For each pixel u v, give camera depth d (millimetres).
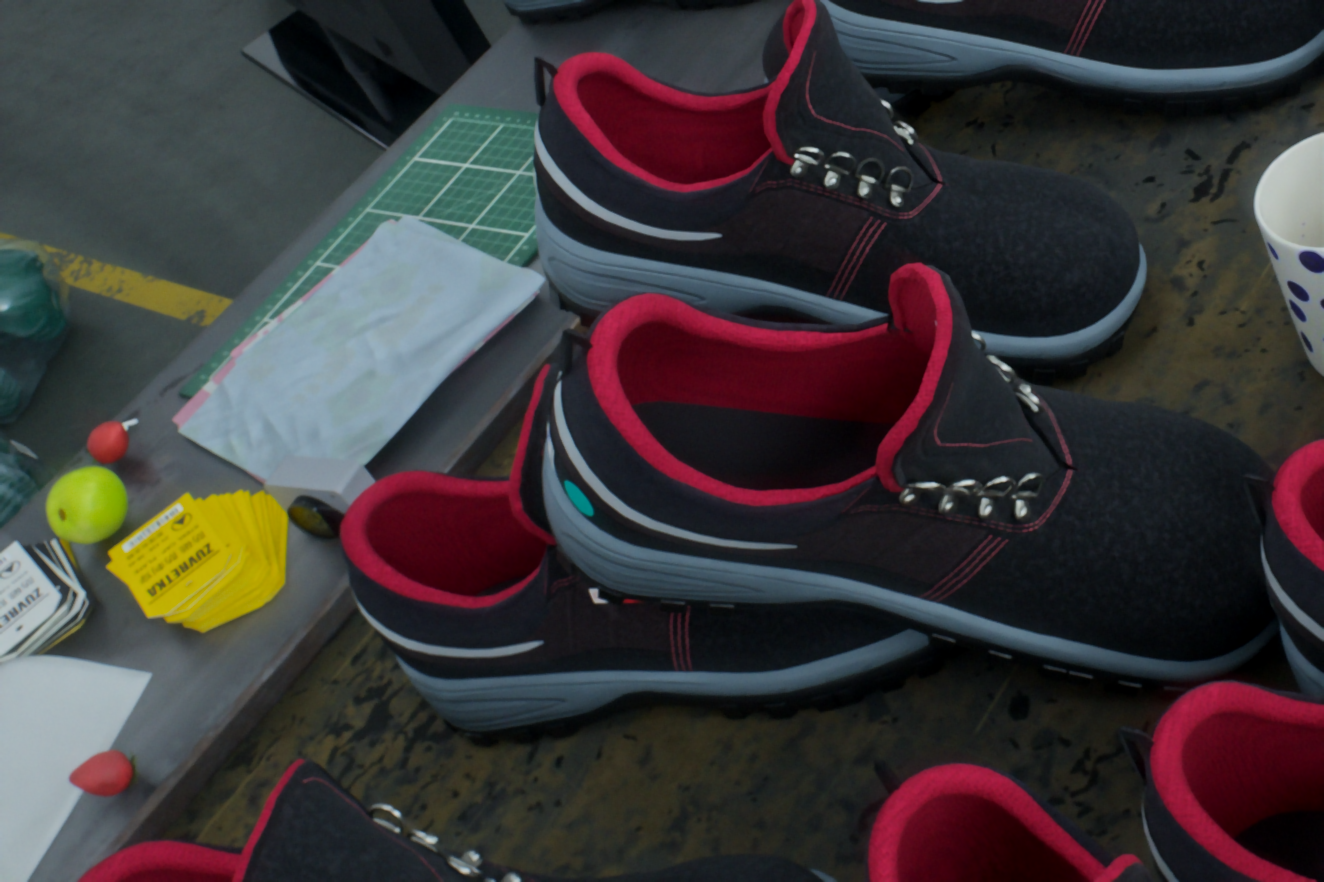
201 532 1075
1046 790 814
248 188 2883
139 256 2834
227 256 2761
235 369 1197
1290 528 717
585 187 932
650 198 933
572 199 938
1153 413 824
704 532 744
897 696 873
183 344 2630
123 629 1067
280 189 2853
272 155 2933
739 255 954
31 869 955
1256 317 980
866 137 935
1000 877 749
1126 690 817
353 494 1039
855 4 1067
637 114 997
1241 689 684
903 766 844
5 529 1167
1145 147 1107
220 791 956
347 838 707
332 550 1063
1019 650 801
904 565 766
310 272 1267
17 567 1103
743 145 1012
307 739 964
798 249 950
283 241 2745
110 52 3365
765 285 966
